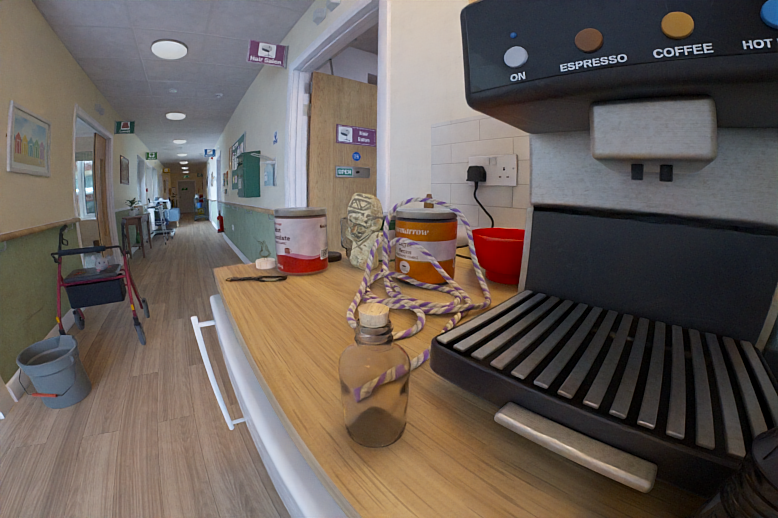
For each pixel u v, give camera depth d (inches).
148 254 153.60
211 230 271.12
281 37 74.99
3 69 24.46
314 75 70.23
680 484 2.24
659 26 3.27
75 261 66.71
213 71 92.94
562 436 3.97
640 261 7.52
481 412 6.46
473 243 17.04
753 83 2.43
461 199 30.90
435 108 32.41
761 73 2.16
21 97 32.81
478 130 27.91
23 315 34.01
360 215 19.91
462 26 7.19
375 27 72.73
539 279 10.77
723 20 2.28
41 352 30.49
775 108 2.78
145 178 221.51
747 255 4.67
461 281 18.39
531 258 11.02
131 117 128.40
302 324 12.00
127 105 108.45
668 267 6.74
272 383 7.64
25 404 23.96
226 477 25.71
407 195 38.19
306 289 16.65
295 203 75.61
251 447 32.24
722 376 3.55
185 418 35.28
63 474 16.42
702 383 3.61
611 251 8.36
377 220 19.72
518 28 5.76
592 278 8.97
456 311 12.83
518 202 25.49
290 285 17.26
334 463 4.81
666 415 4.01
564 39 4.95
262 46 67.41
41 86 39.91
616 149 5.38
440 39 29.84
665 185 6.87
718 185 5.45
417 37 32.70
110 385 37.65
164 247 177.91
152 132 171.88
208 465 27.01
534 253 10.89
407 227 17.20
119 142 126.42
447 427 6.00
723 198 5.36
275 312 13.10
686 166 4.73
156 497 19.34
